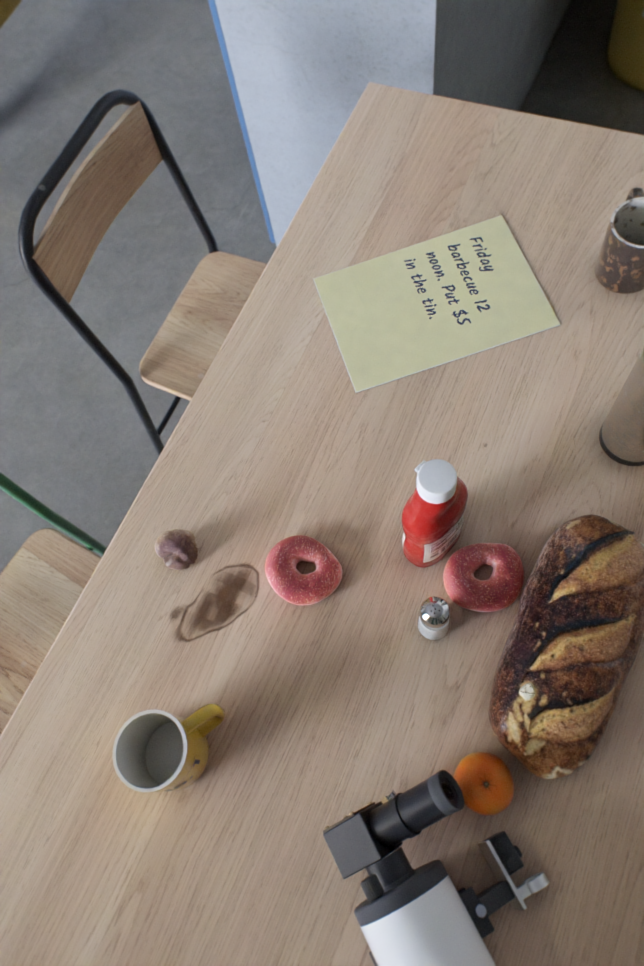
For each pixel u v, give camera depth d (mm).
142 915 794
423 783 715
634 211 961
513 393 968
